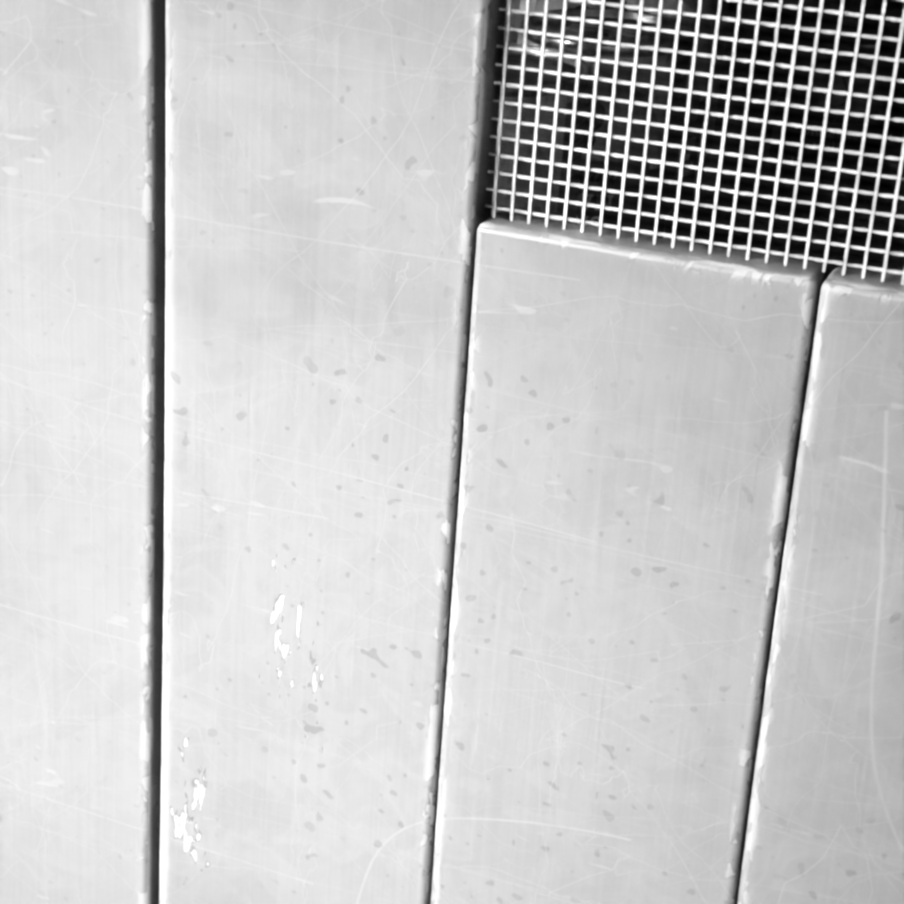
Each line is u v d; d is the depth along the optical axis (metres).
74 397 0.797
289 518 0.782
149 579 0.816
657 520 0.728
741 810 0.758
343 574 0.783
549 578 0.752
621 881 0.787
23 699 0.860
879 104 1.139
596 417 0.722
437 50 0.695
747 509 0.714
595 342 0.712
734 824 0.761
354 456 0.762
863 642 0.717
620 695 0.759
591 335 0.712
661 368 0.707
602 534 0.738
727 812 0.760
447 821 0.806
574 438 0.728
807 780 0.744
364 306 0.739
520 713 0.777
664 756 0.761
